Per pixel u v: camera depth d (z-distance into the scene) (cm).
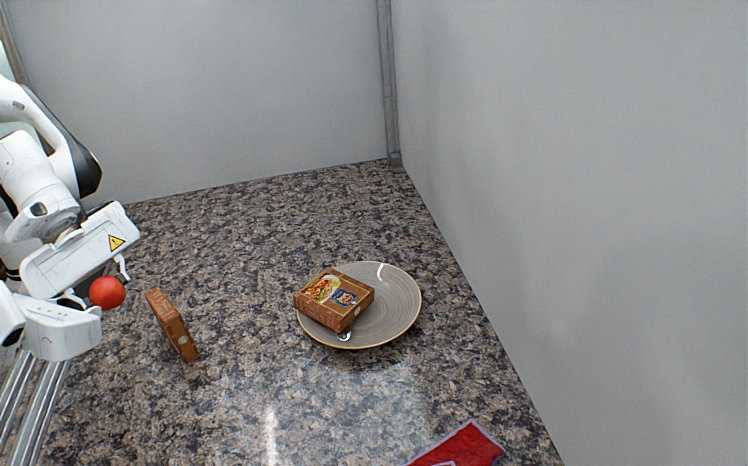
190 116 144.8
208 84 139.9
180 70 135.5
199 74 137.5
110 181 151.8
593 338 55.8
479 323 96.8
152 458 75.5
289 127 153.8
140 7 121.7
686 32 31.6
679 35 32.5
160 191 158.0
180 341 90.6
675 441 40.8
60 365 91.2
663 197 39.1
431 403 81.7
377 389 85.4
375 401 83.2
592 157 49.8
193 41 131.2
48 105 131.6
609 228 49.0
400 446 75.1
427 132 120.1
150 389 88.7
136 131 143.7
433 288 107.3
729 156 30.3
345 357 92.6
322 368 90.7
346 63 144.5
